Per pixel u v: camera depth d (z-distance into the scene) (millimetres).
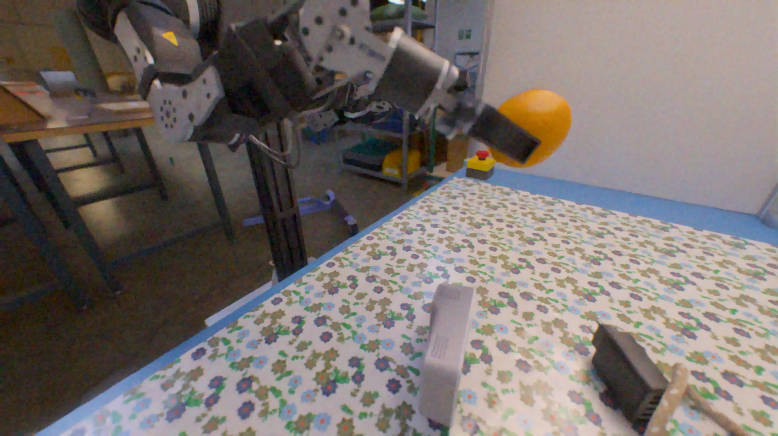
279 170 608
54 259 1324
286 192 637
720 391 311
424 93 251
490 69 887
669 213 682
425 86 248
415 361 342
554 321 395
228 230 1947
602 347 316
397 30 241
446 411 265
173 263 1774
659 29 653
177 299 1499
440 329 282
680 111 680
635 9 663
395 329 384
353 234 1989
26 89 2916
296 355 350
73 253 1877
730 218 659
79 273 1694
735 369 333
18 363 1184
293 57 270
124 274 1683
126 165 3547
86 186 2928
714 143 667
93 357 1204
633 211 692
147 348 1240
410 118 2577
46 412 1016
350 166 3091
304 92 278
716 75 629
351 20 218
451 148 2523
